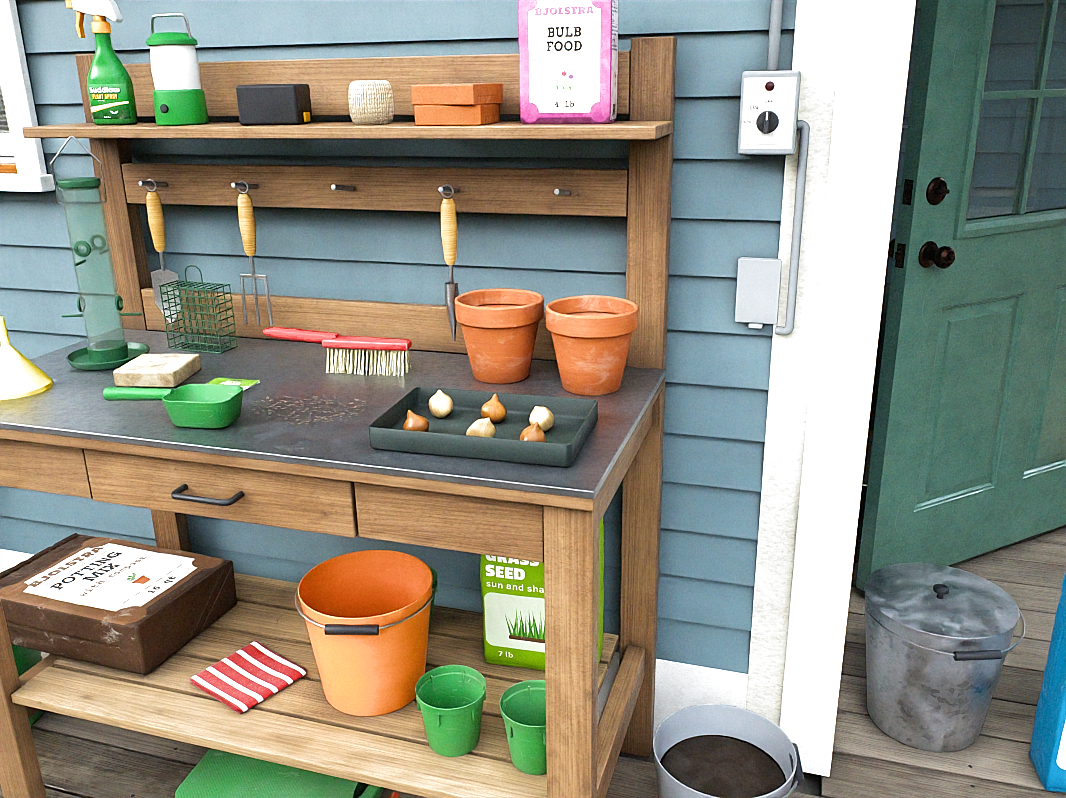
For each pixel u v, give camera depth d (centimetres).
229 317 183.3
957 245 228.3
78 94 194.5
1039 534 283.4
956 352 240.0
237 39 179.5
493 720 164.5
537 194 164.7
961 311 237.6
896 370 231.1
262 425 144.2
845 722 205.9
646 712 192.8
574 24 143.6
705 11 152.8
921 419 241.0
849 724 205.3
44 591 185.8
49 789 190.8
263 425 144.2
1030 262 243.1
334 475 131.1
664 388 172.0
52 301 215.2
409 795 187.4
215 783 187.5
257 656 182.5
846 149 151.2
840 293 158.7
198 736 161.9
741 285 163.8
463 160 174.3
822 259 157.8
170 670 180.2
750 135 151.8
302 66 170.5
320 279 191.4
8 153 213.0
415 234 181.7
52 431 144.9
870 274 156.2
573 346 150.9
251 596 205.4
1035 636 235.7
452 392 148.3
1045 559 272.2
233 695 170.8
